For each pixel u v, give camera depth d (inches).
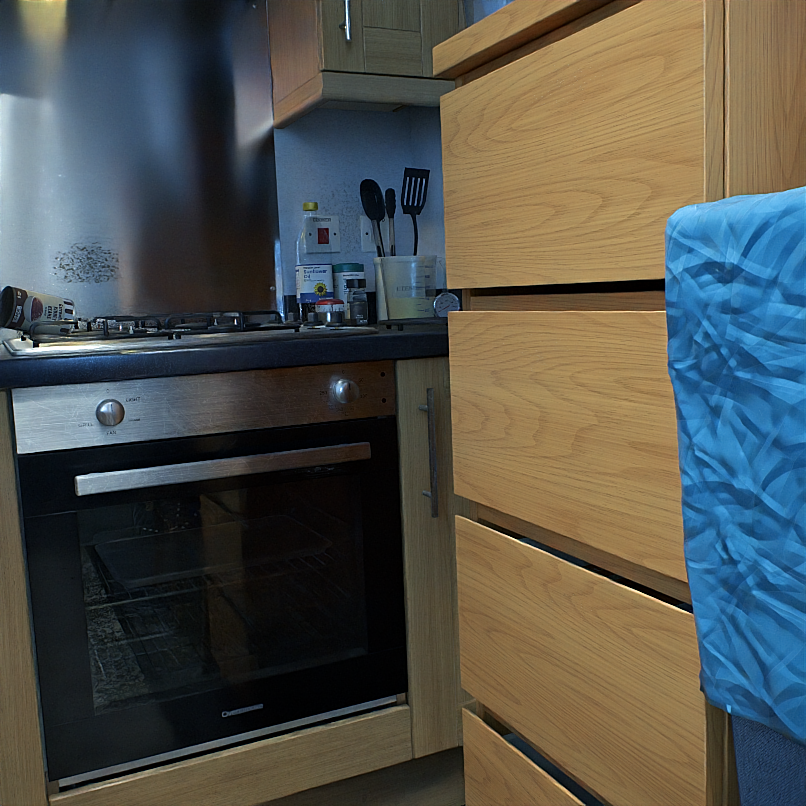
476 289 38.39
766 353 20.08
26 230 70.07
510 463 34.98
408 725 62.06
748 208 20.03
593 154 28.64
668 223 22.90
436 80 70.62
